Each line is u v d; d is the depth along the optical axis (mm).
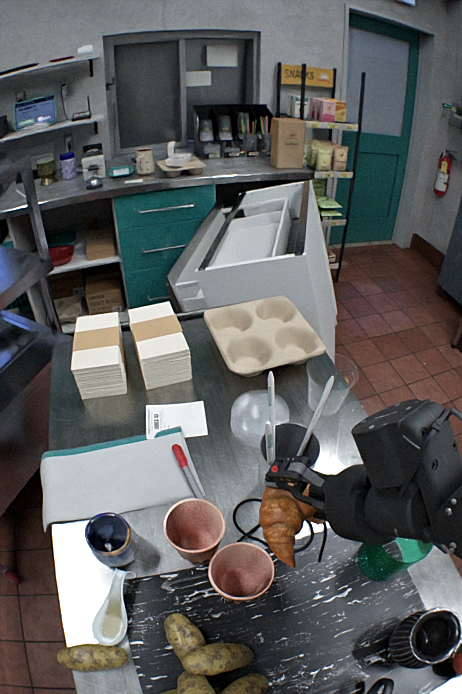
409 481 224
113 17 1558
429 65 2125
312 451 548
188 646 370
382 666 342
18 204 1615
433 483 211
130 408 731
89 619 416
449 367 2046
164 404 740
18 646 914
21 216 1863
